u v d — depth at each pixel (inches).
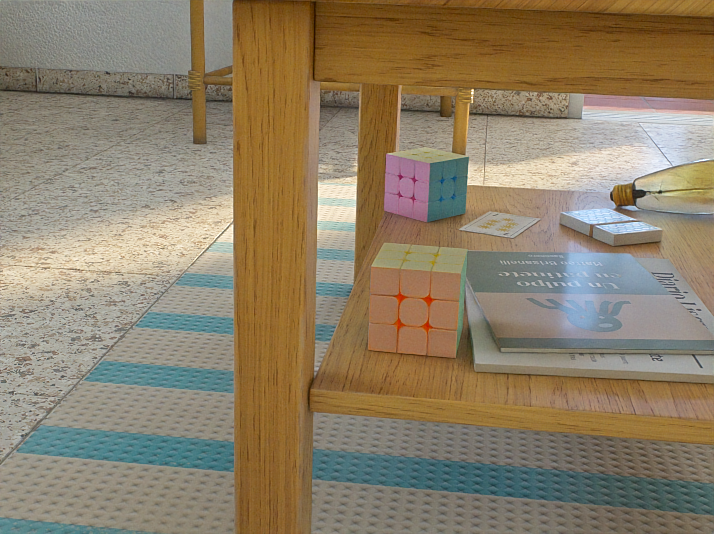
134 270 57.10
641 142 99.90
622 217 44.86
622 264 38.49
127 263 58.28
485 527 32.70
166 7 114.35
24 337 47.24
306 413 28.18
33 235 63.06
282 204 26.02
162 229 65.22
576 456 37.45
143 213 68.82
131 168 81.93
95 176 78.86
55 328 48.42
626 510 33.95
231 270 57.11
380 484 35.09
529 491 34.94
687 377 29.17
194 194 74.35
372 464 36.41
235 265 26.66
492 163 88.10
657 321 32.69
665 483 35.75
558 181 82.13
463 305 32.36
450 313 30.03
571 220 44.75
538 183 81.22
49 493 33.87
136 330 48.03
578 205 48.96
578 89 24.89
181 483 34.75
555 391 28.37
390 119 50.83
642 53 24.47
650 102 126.39
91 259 58.79
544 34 24.62
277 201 26.01
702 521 33.44
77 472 35.24
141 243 62.13
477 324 32.39
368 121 50.99
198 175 80.26
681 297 35.53
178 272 57.00
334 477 35.45
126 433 38.10
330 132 100.00
